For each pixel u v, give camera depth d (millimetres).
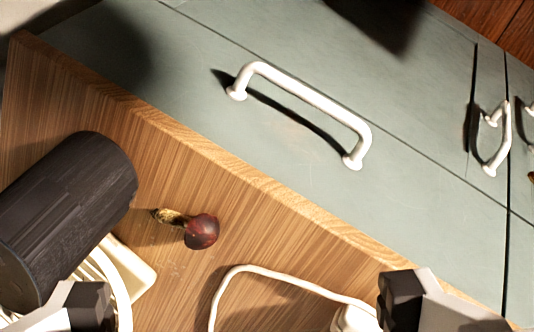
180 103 495
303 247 461
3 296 407
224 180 454
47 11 1009
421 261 469
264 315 526
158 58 531
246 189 451
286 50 639
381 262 440
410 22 894
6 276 386
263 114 531
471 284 473
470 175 604
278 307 512
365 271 451
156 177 481
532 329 111
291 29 697
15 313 440
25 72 475
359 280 458
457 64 846
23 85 485
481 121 718
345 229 448
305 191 475
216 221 470
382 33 807
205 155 449
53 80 467
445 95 742
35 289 377
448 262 482
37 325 131
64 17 1084
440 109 704
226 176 451
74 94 466
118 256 533
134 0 594
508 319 458
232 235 484
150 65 518
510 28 1040
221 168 449
